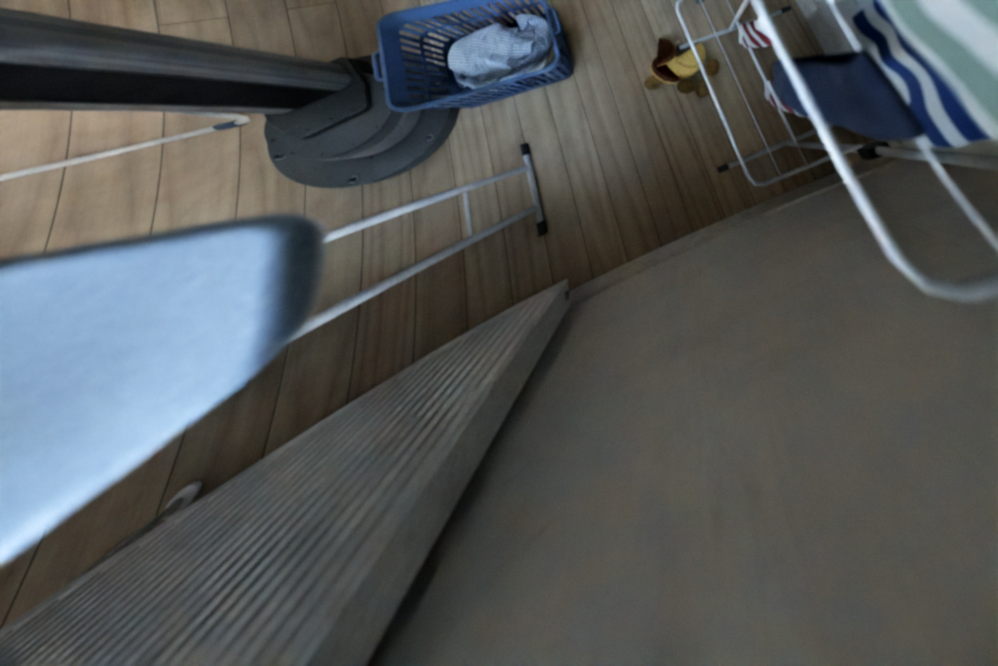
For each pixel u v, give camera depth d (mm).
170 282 239
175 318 235
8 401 229
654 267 908
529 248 1017
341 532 460
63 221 1065
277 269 241
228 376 228
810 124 1138
